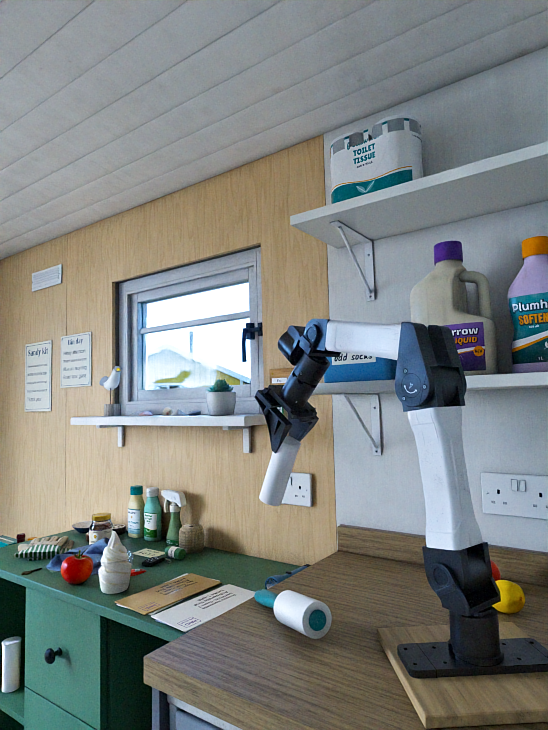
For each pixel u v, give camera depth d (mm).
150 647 1174
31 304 2164
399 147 1051
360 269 1166
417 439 720
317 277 1308
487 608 656
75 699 1120
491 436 1037
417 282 1147
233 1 917
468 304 1077
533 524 983
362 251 1234
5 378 2268
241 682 651
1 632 1499
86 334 1903
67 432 1955
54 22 972
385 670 671
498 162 847
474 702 572
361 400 1216
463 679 619
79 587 1175
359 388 980
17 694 1413
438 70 1081
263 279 1414
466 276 998
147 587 1164
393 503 1155
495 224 1052
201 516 1511
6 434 2238
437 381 694
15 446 2186
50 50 1043
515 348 945
